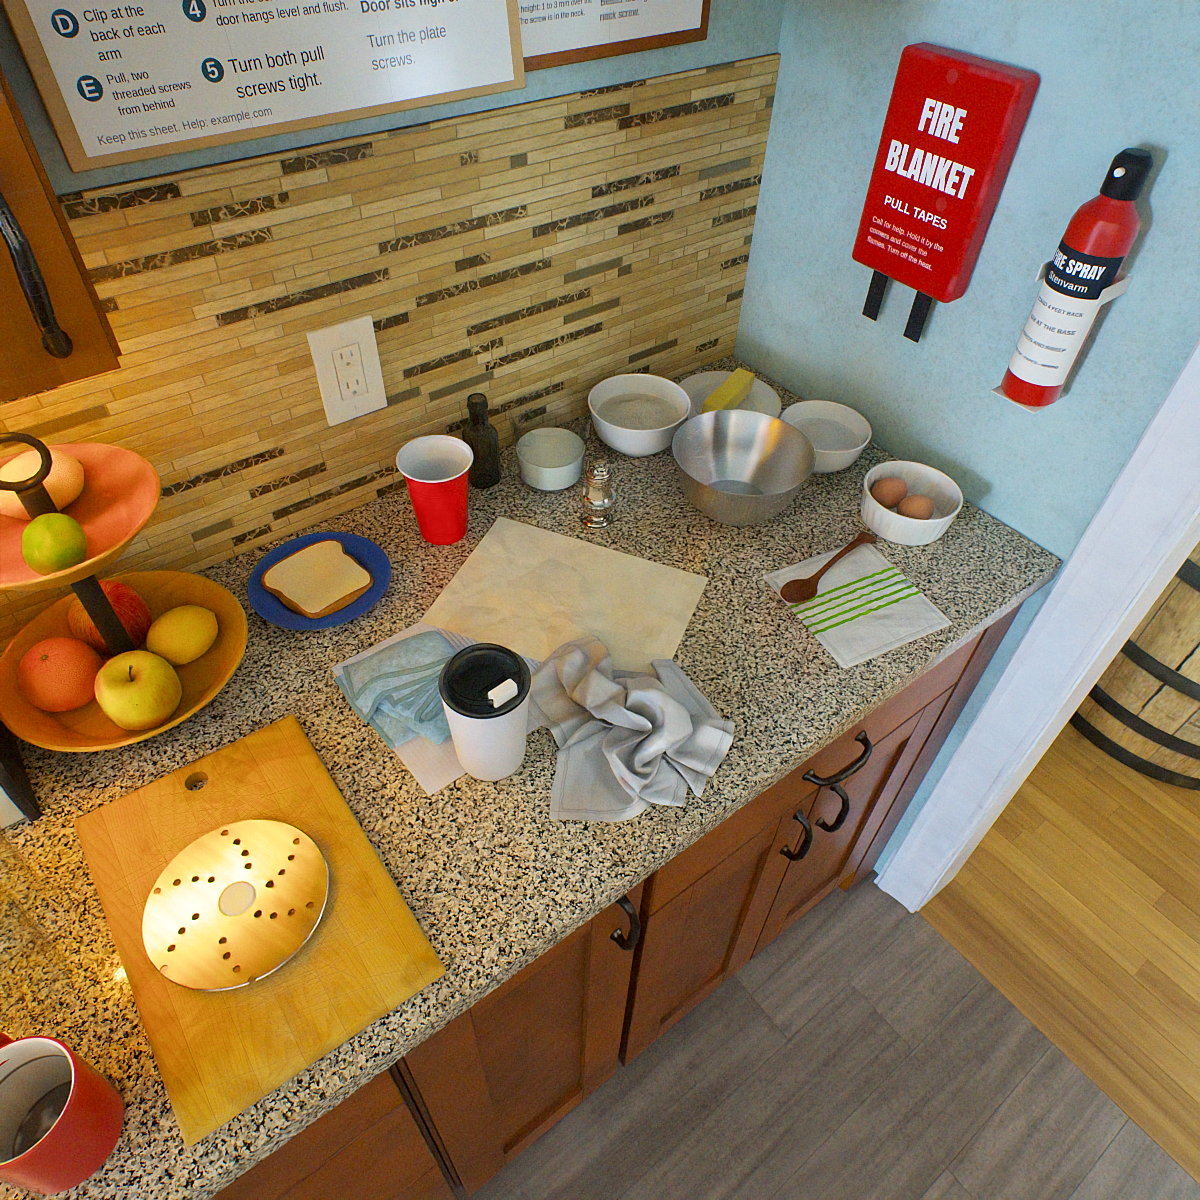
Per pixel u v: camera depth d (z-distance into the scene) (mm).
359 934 735
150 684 828
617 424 1220
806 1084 1502
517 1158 1412
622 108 1035
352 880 768
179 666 920
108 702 819
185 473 967
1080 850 1835
